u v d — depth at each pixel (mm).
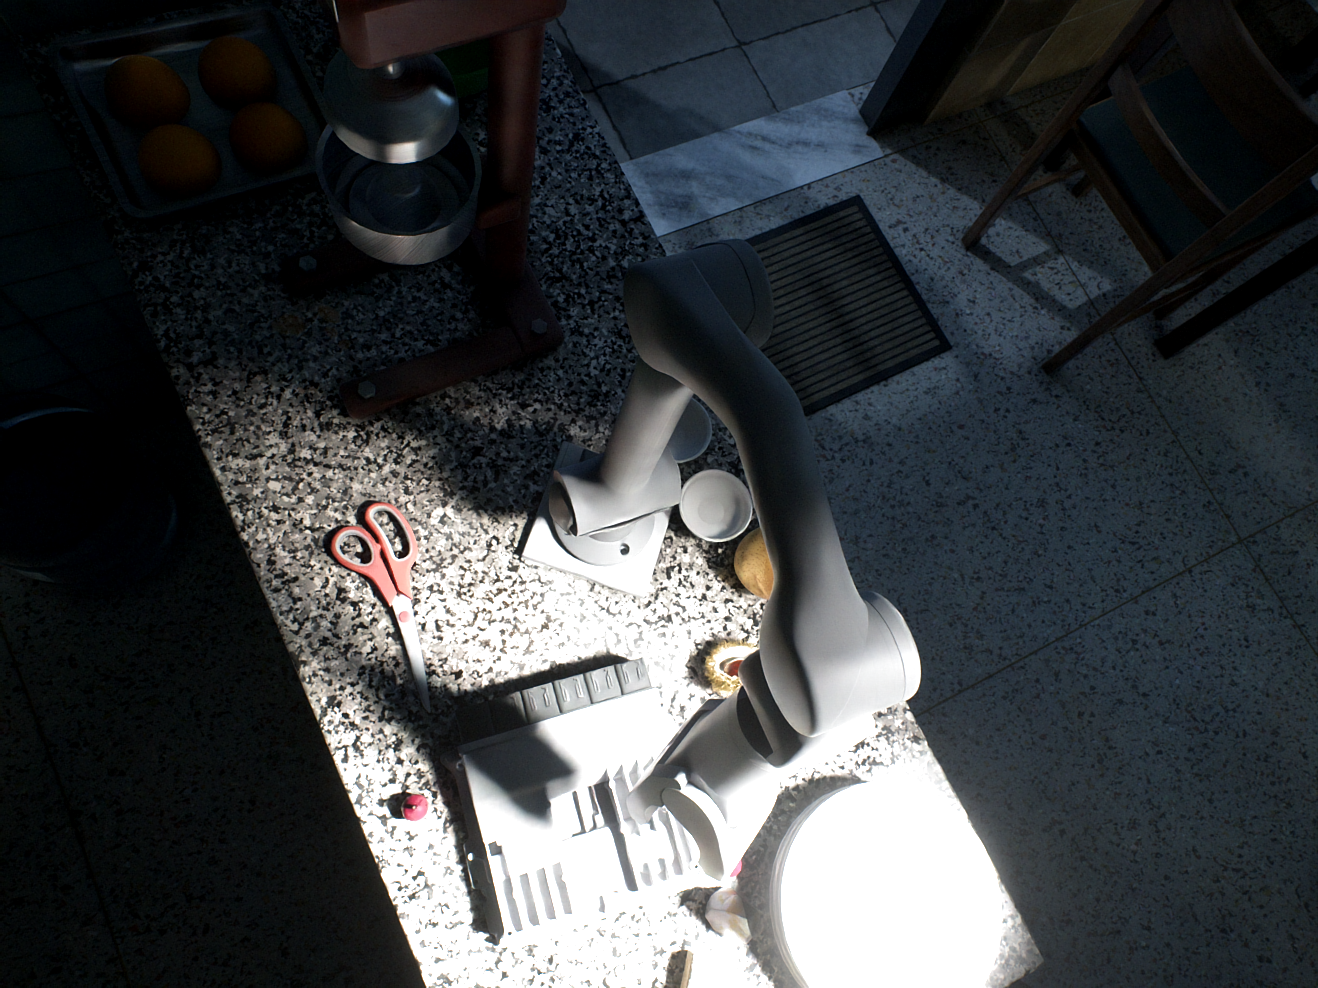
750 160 2327
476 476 1009
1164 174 1741
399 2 611
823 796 963
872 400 2211
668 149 2293
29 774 1704
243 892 1711
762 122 2364
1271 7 2762
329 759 1794
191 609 1822
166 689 1777
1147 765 2086
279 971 1689
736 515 1035
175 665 1791
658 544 1014
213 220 1034
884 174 2390
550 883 882
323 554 959
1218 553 2265
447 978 877
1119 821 2040
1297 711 2186
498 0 646
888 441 2189
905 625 528
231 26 1085
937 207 2392
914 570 2113
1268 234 1967
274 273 1030
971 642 2091
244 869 1721
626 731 924
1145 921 1992
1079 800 2037
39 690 1742
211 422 975
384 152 720
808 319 2232
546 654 971
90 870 1682
